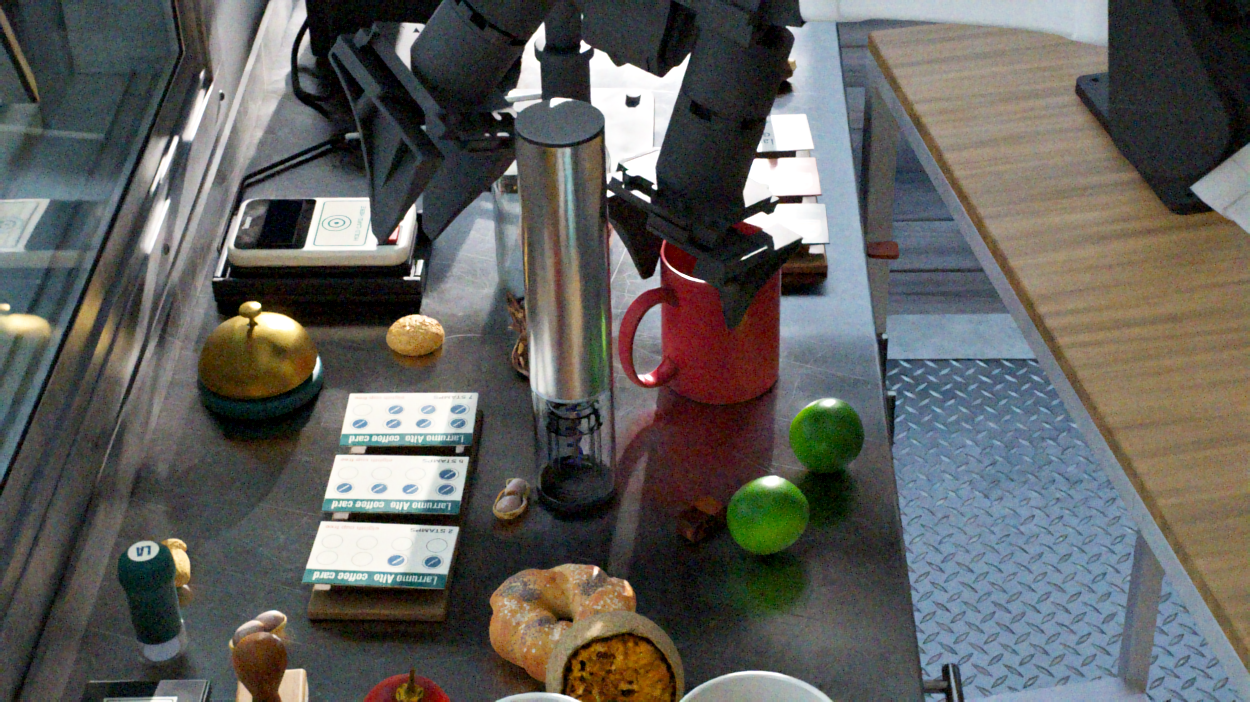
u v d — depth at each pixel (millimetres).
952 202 1630
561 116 1206
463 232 1605
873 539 1308
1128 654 2267
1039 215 1562
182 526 1332
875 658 1224
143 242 1432
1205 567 1247
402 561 1265
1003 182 1600
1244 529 1274
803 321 1500
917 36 1795
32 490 1212
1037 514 2747
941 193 1655
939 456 2847
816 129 1720
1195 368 1405
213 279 1523
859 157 3490
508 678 1216
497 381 1449
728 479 1358
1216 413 1365
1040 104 1695
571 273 1231
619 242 1589
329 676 1221
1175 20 1078
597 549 1305
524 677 1217
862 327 1492
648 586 1277
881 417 1408
